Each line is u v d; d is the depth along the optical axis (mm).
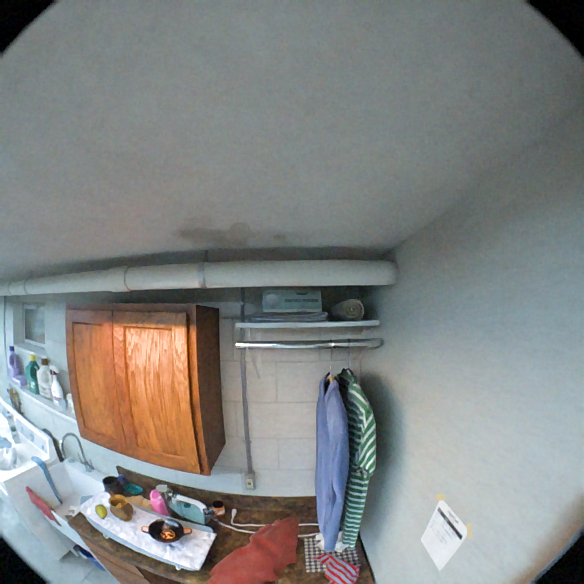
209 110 193
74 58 57
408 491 461
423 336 534
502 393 249
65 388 1019
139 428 718
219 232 578
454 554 171
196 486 978
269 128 233
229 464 1002
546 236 172
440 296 462
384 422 730
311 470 1002
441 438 391
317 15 85
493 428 248
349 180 349
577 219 112
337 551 595
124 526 488
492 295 298
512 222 236
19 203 223
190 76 141
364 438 545
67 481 768
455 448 334
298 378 1057
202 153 269
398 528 431
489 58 72
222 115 204
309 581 422
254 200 420
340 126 228
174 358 744
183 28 83
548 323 175
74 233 446
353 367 962
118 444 697
